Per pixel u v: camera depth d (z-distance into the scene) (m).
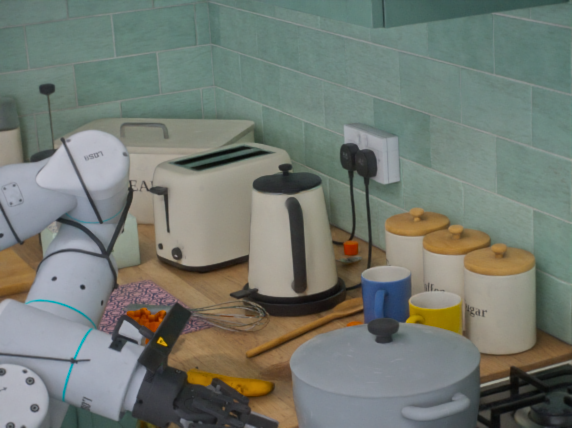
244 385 2.087
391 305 2.278
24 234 1.911
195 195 2.611
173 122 3.126
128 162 1.930
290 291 2.407
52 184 1.898
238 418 1.777
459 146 2.402
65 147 1.921
